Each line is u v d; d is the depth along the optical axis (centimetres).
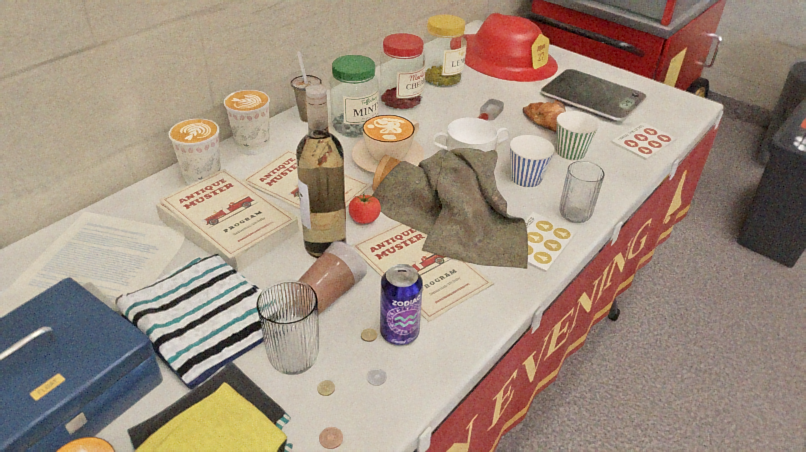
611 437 166.6
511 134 141.2
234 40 126.7
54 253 105.8
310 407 85.1
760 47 279.9
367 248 109.6
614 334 194.5
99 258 105.4
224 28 123.5
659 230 153.0
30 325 82.1
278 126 139.9
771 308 205.5
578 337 132.9
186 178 120.2
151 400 84.8
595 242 114.0
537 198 123.2
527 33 160.7
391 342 93.2
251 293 96.7
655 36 182.4
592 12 189.8
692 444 165.7
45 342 80.1
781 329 198.4
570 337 128.4
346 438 81.7
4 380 75.4
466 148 119.9
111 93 110.9
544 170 123.4
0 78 95.4
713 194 253.6
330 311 98.5
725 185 258.9
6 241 107.4
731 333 196.4
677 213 162.6
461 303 100.9
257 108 124.2
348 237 112.2
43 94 101.5
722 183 259.9
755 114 294.6
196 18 117.7
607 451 163.4
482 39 165.0
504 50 161.2
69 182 112.0
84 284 91.2
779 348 192.3
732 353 190.2
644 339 193.3
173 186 121.6
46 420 72.3
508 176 128.6
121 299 93.0
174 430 78.2
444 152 119.1
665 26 178.7
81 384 75.5
